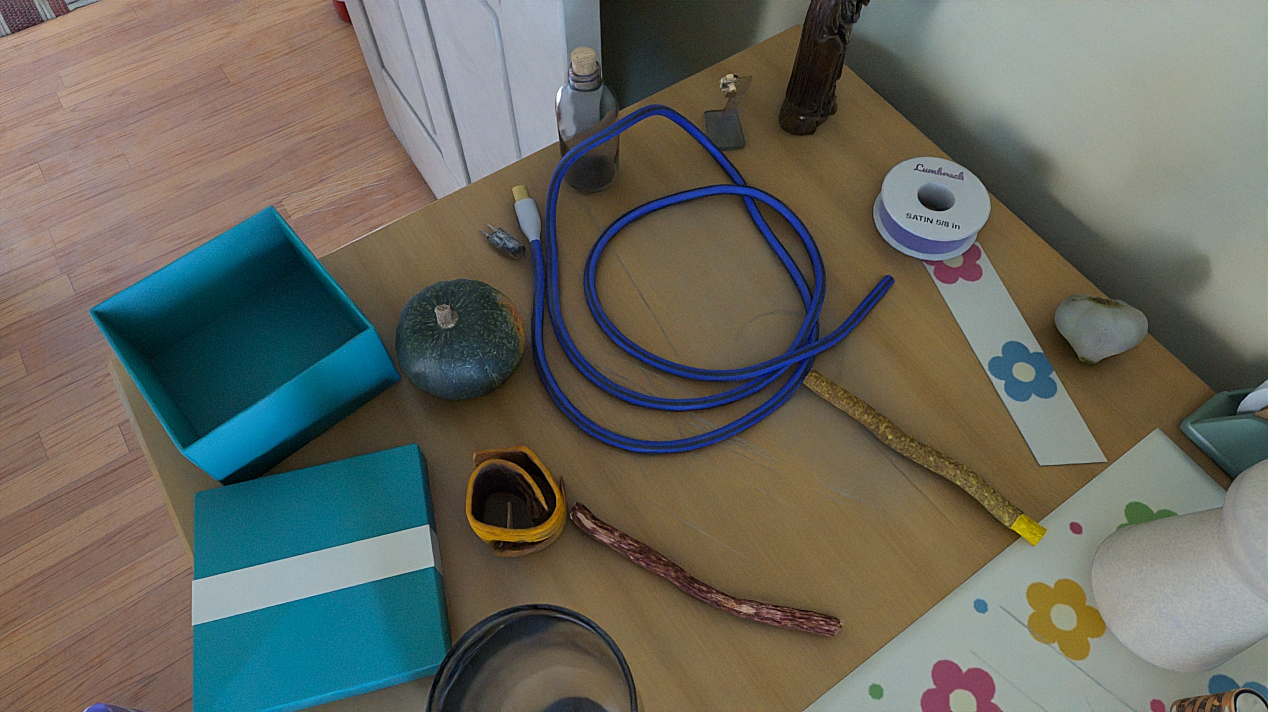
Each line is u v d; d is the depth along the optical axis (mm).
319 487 426
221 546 411
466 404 475
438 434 465
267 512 420
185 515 441
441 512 443
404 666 384
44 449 1265
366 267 520
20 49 1690
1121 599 394
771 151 572
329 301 505
